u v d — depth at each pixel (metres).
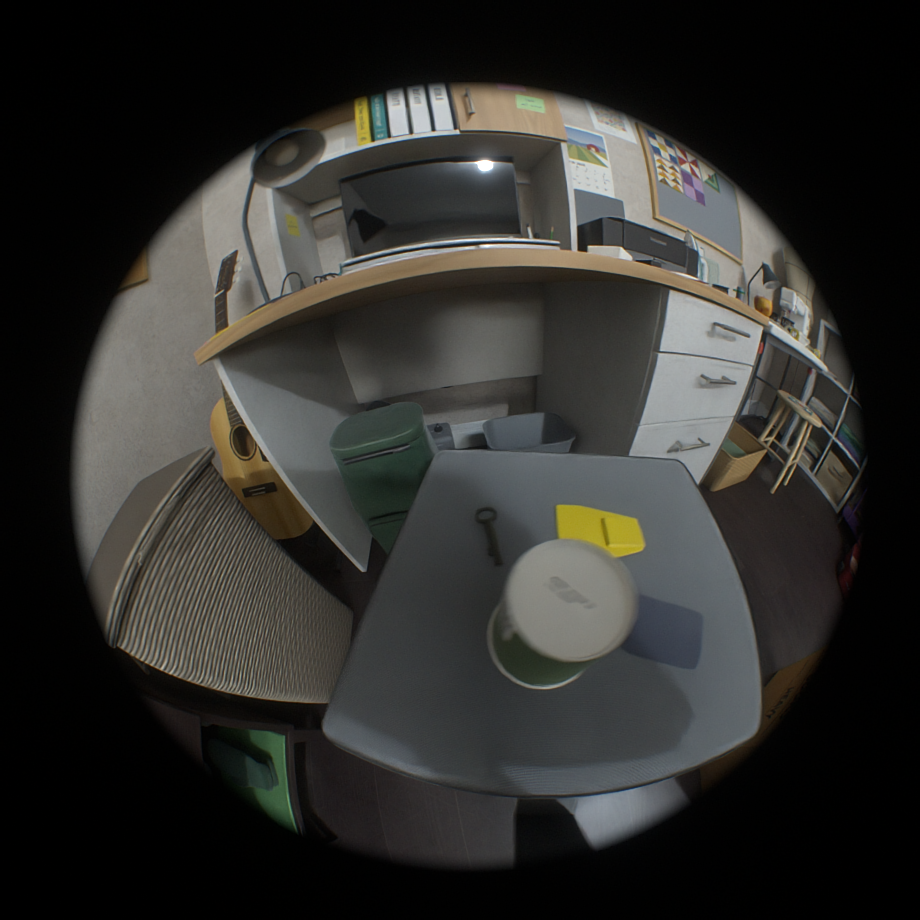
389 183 0.333
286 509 0.629
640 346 0.364
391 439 0.497
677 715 0.096
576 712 0.125
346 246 0.551
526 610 0.107
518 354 0.831
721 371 0.347
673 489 0.278
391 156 0.265
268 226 0.400
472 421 1.106
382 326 0.705
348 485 0.563
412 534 0.284
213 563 0.227
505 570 0.229
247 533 0.312
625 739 0.098
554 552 0.129
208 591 0.204
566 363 0.680
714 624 0.141
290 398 0.461
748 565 0.496
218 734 0.171
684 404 0.403
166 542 0.154
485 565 0.236
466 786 0.092
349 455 0.496
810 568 0.333
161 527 0.136
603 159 0.319
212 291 0.469
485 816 0.194
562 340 0.664
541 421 0.815
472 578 0.227
